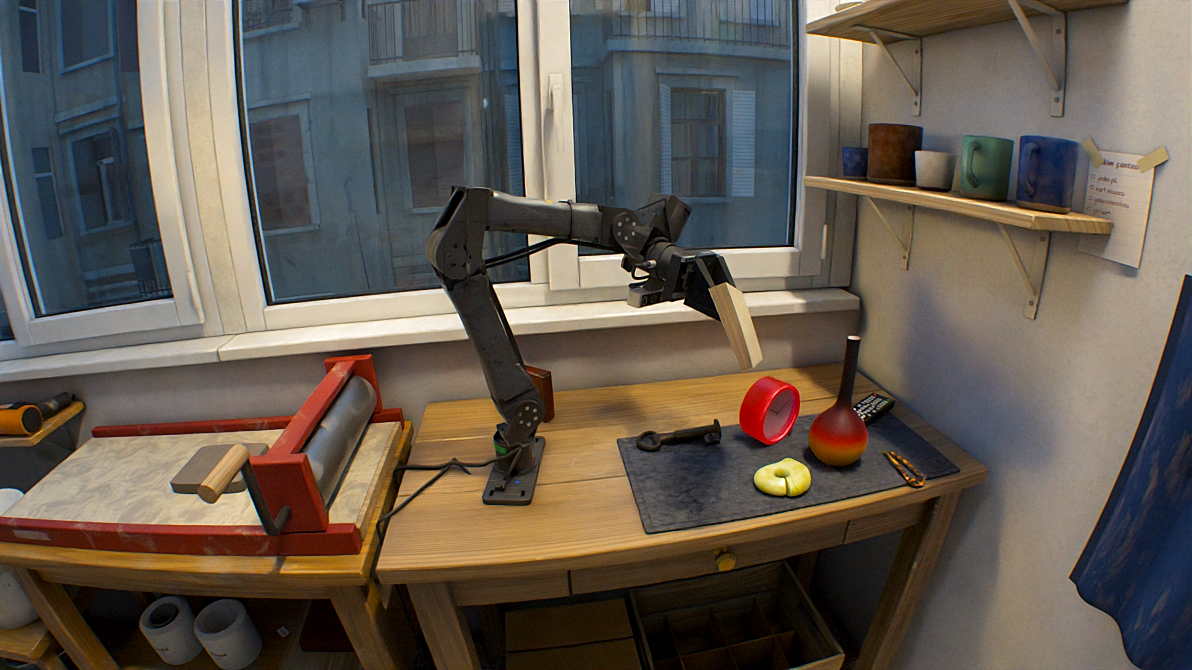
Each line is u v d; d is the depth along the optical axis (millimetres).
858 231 1163
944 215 872
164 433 938
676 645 1170
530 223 700
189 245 924
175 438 918
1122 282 522
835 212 1151
